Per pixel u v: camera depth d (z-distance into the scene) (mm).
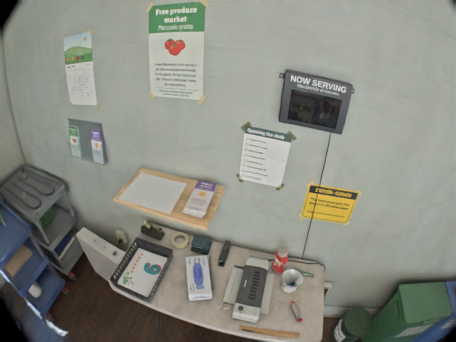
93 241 1557
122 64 1053
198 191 1160
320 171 1099
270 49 886
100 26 964
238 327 1015
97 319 1479
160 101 1112
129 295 1085
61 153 1516
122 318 1555
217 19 867
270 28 843
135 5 886
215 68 976
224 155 1179
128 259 1268
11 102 1436
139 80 1079
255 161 1154
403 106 841
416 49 702
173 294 1139
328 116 915
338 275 1439
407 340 1164
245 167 1183
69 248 1806
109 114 1222
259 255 1414
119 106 1180
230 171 1217
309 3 753
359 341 1461
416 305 1048
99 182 1534
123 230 1746
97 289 1724
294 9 781
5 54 1184
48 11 946
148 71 1046
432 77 730
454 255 1134
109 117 1232
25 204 1319
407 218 1098
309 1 749
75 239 1912
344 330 1349
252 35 873
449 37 606
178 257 1351
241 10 829
